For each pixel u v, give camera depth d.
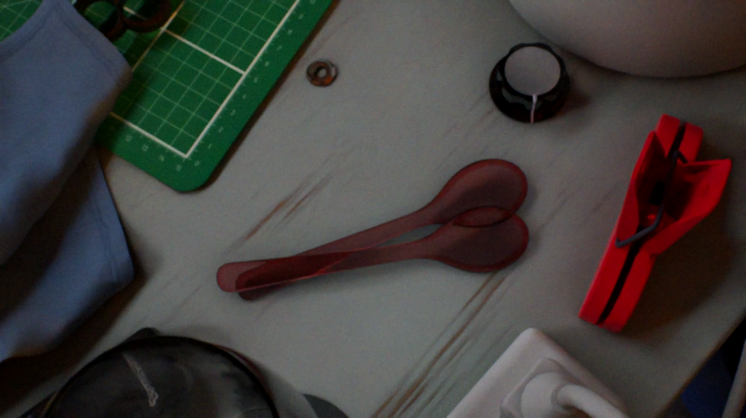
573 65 0.402
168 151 0.400
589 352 0.362
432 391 0.361
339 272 0.379
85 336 0.379
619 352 0.361
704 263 0.370
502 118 0.396
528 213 0.382
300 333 0.372
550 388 0.279
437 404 0.359
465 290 0.373
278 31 0.415
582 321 0.366
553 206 0.382
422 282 0.376
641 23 0.350
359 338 0.370
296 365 0.368
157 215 0.393
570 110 0.395
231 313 0.377
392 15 0.416
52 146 0.393
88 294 0.372
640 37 0.360
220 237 0.388
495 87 0.397
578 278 0.371
